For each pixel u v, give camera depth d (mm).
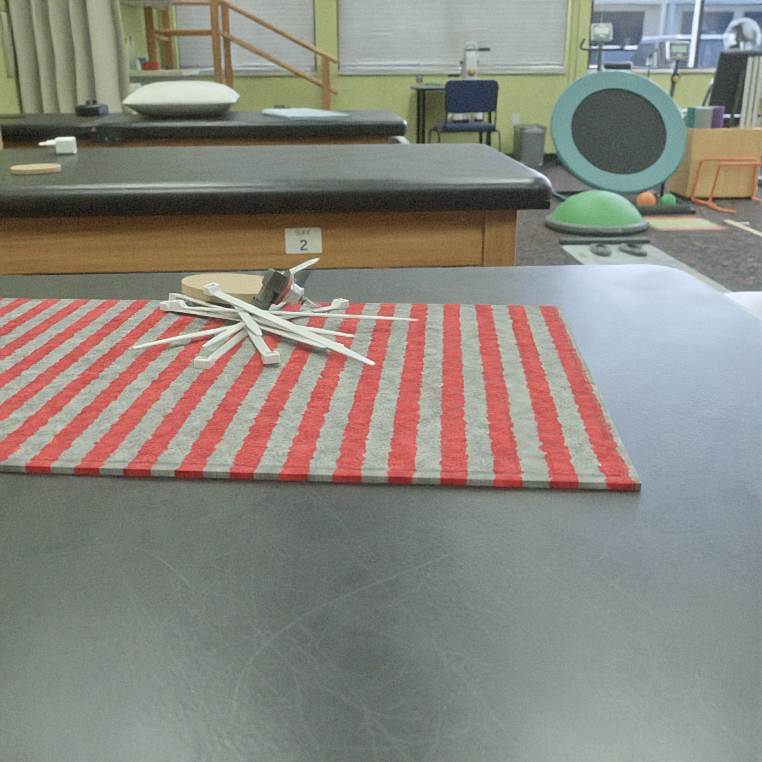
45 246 1650
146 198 1588
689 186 6215
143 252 1665
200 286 734
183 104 3268
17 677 307
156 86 3325
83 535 397
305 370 596
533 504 423
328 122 3221
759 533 396
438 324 698
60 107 4308
